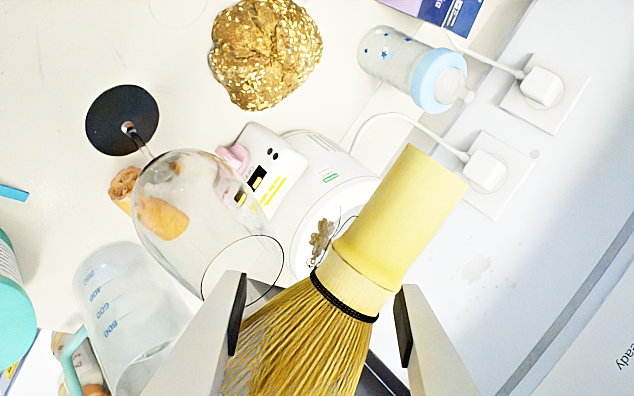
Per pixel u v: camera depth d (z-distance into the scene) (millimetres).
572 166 568
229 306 172
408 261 173
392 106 664
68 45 407
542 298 548
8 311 384
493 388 550
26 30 380
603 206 534
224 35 468
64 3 387
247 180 517
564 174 571
